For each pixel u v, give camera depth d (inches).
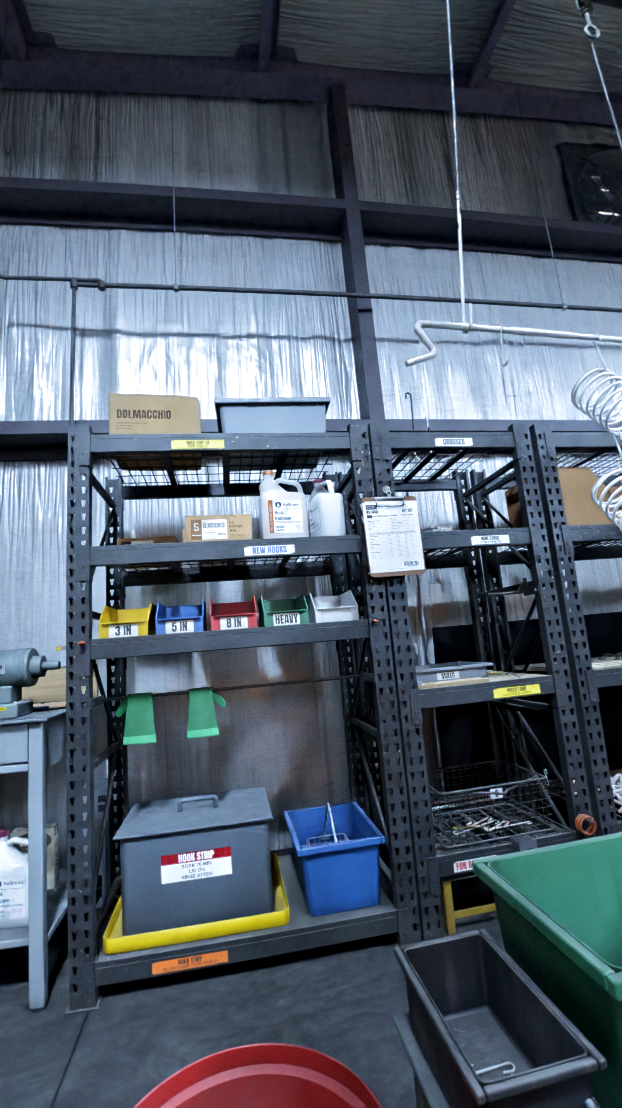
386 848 84.66
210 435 74.54
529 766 85.67
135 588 102.10
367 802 89.46
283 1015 54.95
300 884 74.09
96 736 95.67
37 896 60.23
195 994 59.53
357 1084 27.52
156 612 71.48
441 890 69.33
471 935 32.13
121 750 85.83
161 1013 56.59
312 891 66.35
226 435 74.95
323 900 66.44
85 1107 44.52
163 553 70.05
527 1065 26.71
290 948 63.05
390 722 70.70
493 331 32.39
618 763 103.94
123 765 84.01
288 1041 51.09
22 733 63.64
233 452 75.74
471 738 98.81
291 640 70.69
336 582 97.99
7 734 63.32
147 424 77.17
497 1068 26.72
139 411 77.32
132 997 59.69
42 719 63.38
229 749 99.15
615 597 120.33
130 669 98.95
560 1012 24.75
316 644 106.17
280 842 97.53
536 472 82.67
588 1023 24.34
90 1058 50.41
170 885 65.23
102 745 95.45
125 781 83.58
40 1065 49.76
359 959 63.94
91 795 63.04
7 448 102.77
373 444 78.64
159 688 99.17
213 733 71.58
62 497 103.33
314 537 74.17
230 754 99.00
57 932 75.68
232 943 62.07
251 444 75.34
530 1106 21.20
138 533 104.43
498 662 99.63
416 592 112.04
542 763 100.94
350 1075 27.99
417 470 97.31
